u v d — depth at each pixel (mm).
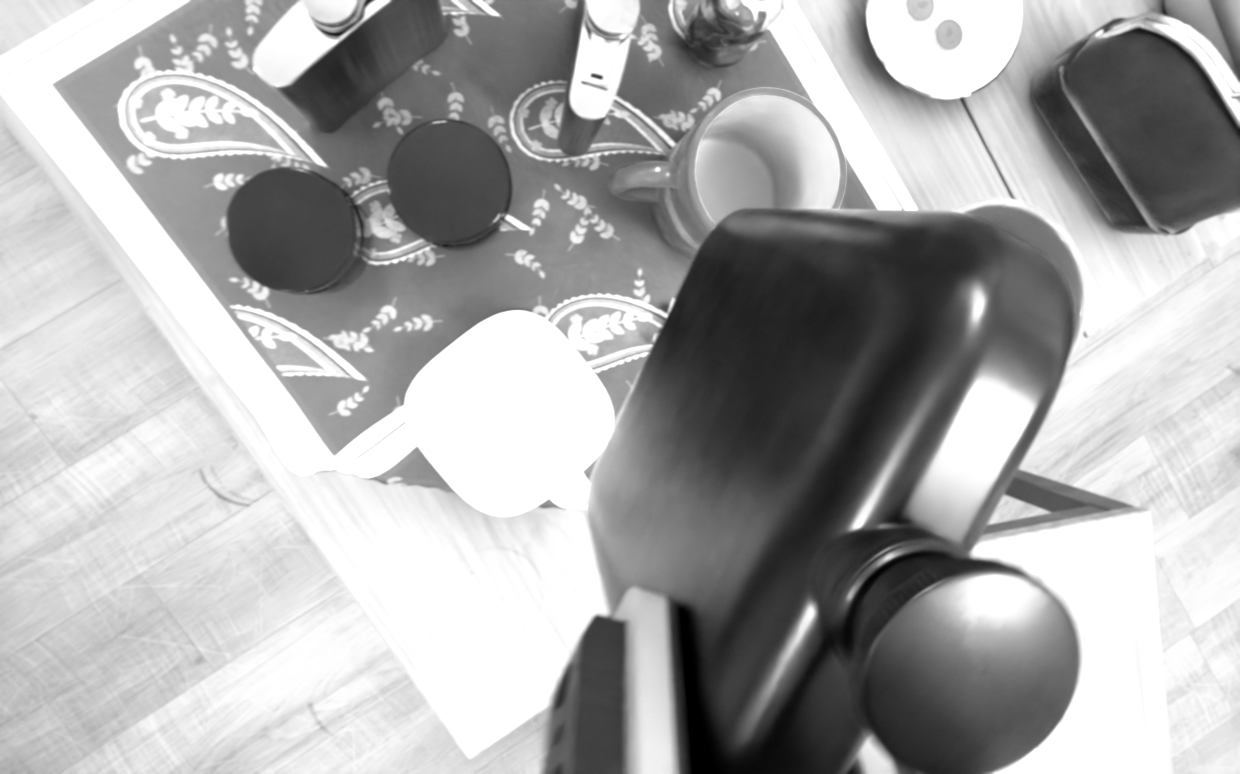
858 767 102
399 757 1246
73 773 1176
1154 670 660
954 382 86
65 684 1164
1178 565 1429
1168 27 401
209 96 415
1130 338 1380
